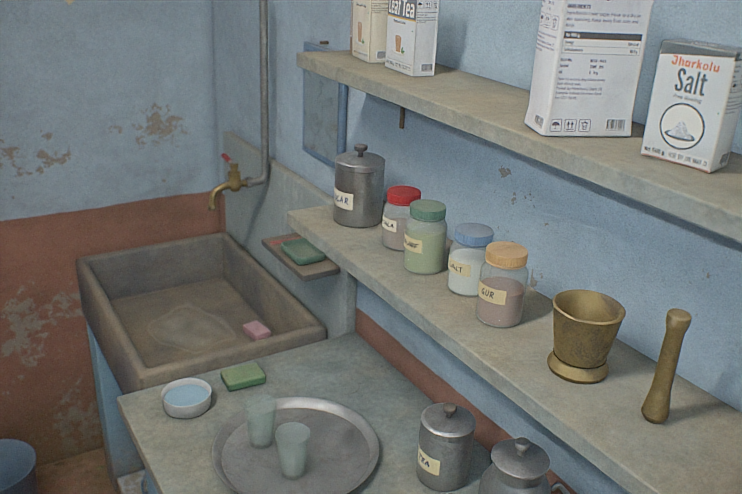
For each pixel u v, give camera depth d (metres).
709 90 0.747
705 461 0.822
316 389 1.556
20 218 2.152
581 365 0.950
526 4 1.107
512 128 0.904
